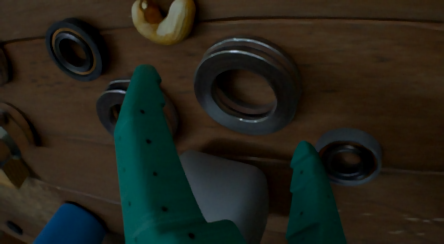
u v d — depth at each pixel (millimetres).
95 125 214
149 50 159
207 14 136
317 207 122
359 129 149
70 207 306
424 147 142
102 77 182
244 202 153
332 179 167
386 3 108
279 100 139
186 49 152
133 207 94
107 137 219
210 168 165
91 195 292
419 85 124
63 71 176
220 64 137
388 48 119
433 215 169
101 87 188
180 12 129
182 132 190
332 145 152
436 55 113
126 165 100
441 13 102
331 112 148
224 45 136
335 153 153
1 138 228
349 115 146
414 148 145
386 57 122
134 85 113
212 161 170
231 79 155
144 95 110
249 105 160
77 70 172
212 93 148
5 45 194
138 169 95
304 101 150
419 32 110
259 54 129
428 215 170
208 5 133
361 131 148
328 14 119
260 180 165
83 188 286
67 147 247
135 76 117
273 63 129
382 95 133
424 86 123
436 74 118
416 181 157
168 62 160
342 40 124
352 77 133
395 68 123
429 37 110
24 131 239
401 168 155
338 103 144
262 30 133
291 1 121
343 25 120
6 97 234
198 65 141
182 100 174
